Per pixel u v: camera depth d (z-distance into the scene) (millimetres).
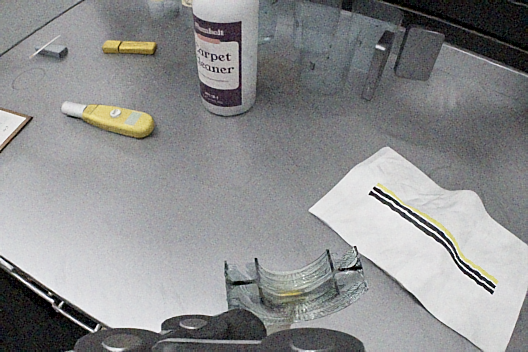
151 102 524
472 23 540
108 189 424
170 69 577
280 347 71
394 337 327
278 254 381
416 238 381
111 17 703
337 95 549
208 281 359
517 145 507
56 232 383
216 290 353
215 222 402
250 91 492
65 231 384
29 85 553
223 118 507
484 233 400
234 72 448
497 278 360
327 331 80
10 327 1108
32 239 375
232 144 476
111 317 328
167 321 124
